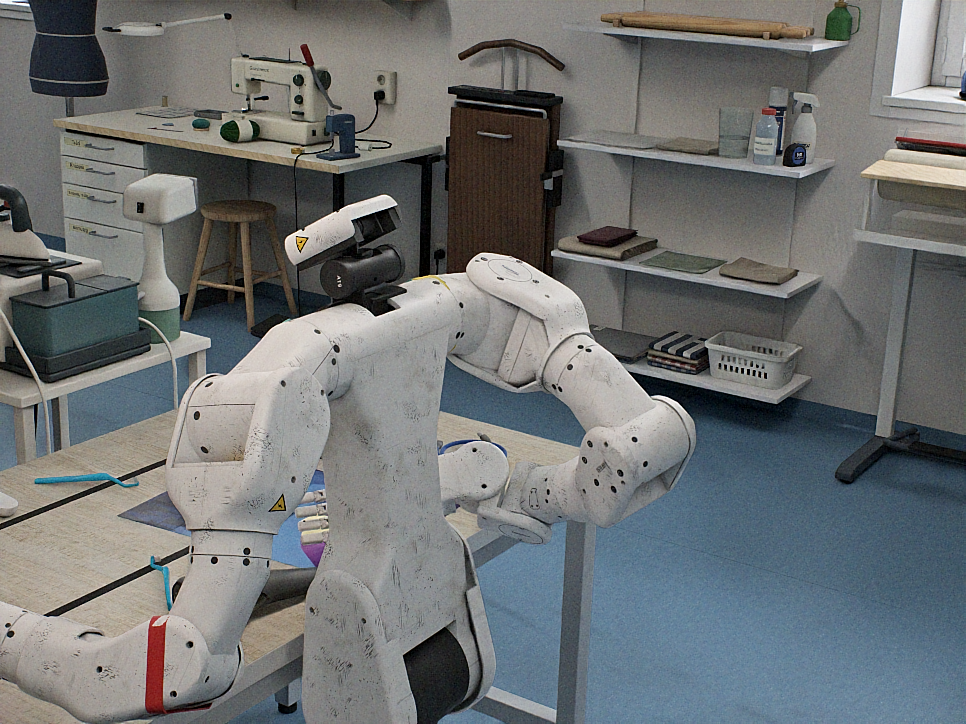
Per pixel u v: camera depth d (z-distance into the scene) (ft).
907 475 14.955
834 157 15.627
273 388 5.095
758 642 11.487
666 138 16.488
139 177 18.589
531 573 12.500
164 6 20.331
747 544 13.218
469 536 7.340
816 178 15.789
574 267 17.702
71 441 15.052
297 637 6.309
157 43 20.564
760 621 11.821
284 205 19.988
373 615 5.744
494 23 17.520
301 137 17.778
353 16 18.622
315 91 17.733
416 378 5.871
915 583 12.588
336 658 5.890
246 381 5.201
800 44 14.530
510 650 11.224
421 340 5.881
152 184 9.371
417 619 5.995
